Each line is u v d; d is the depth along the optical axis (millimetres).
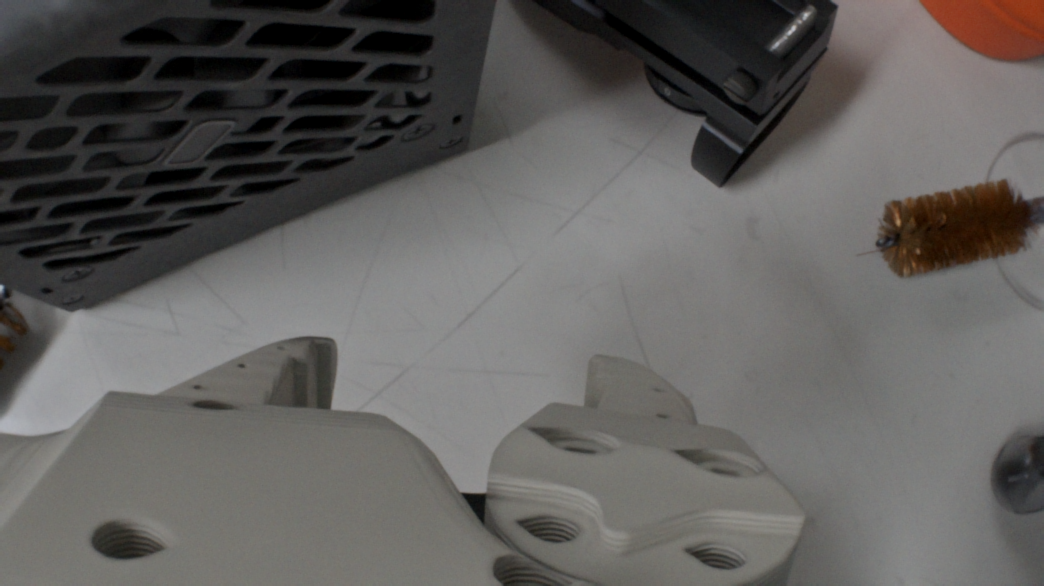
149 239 178
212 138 144
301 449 53
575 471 54
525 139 226
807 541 220
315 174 187
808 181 235
